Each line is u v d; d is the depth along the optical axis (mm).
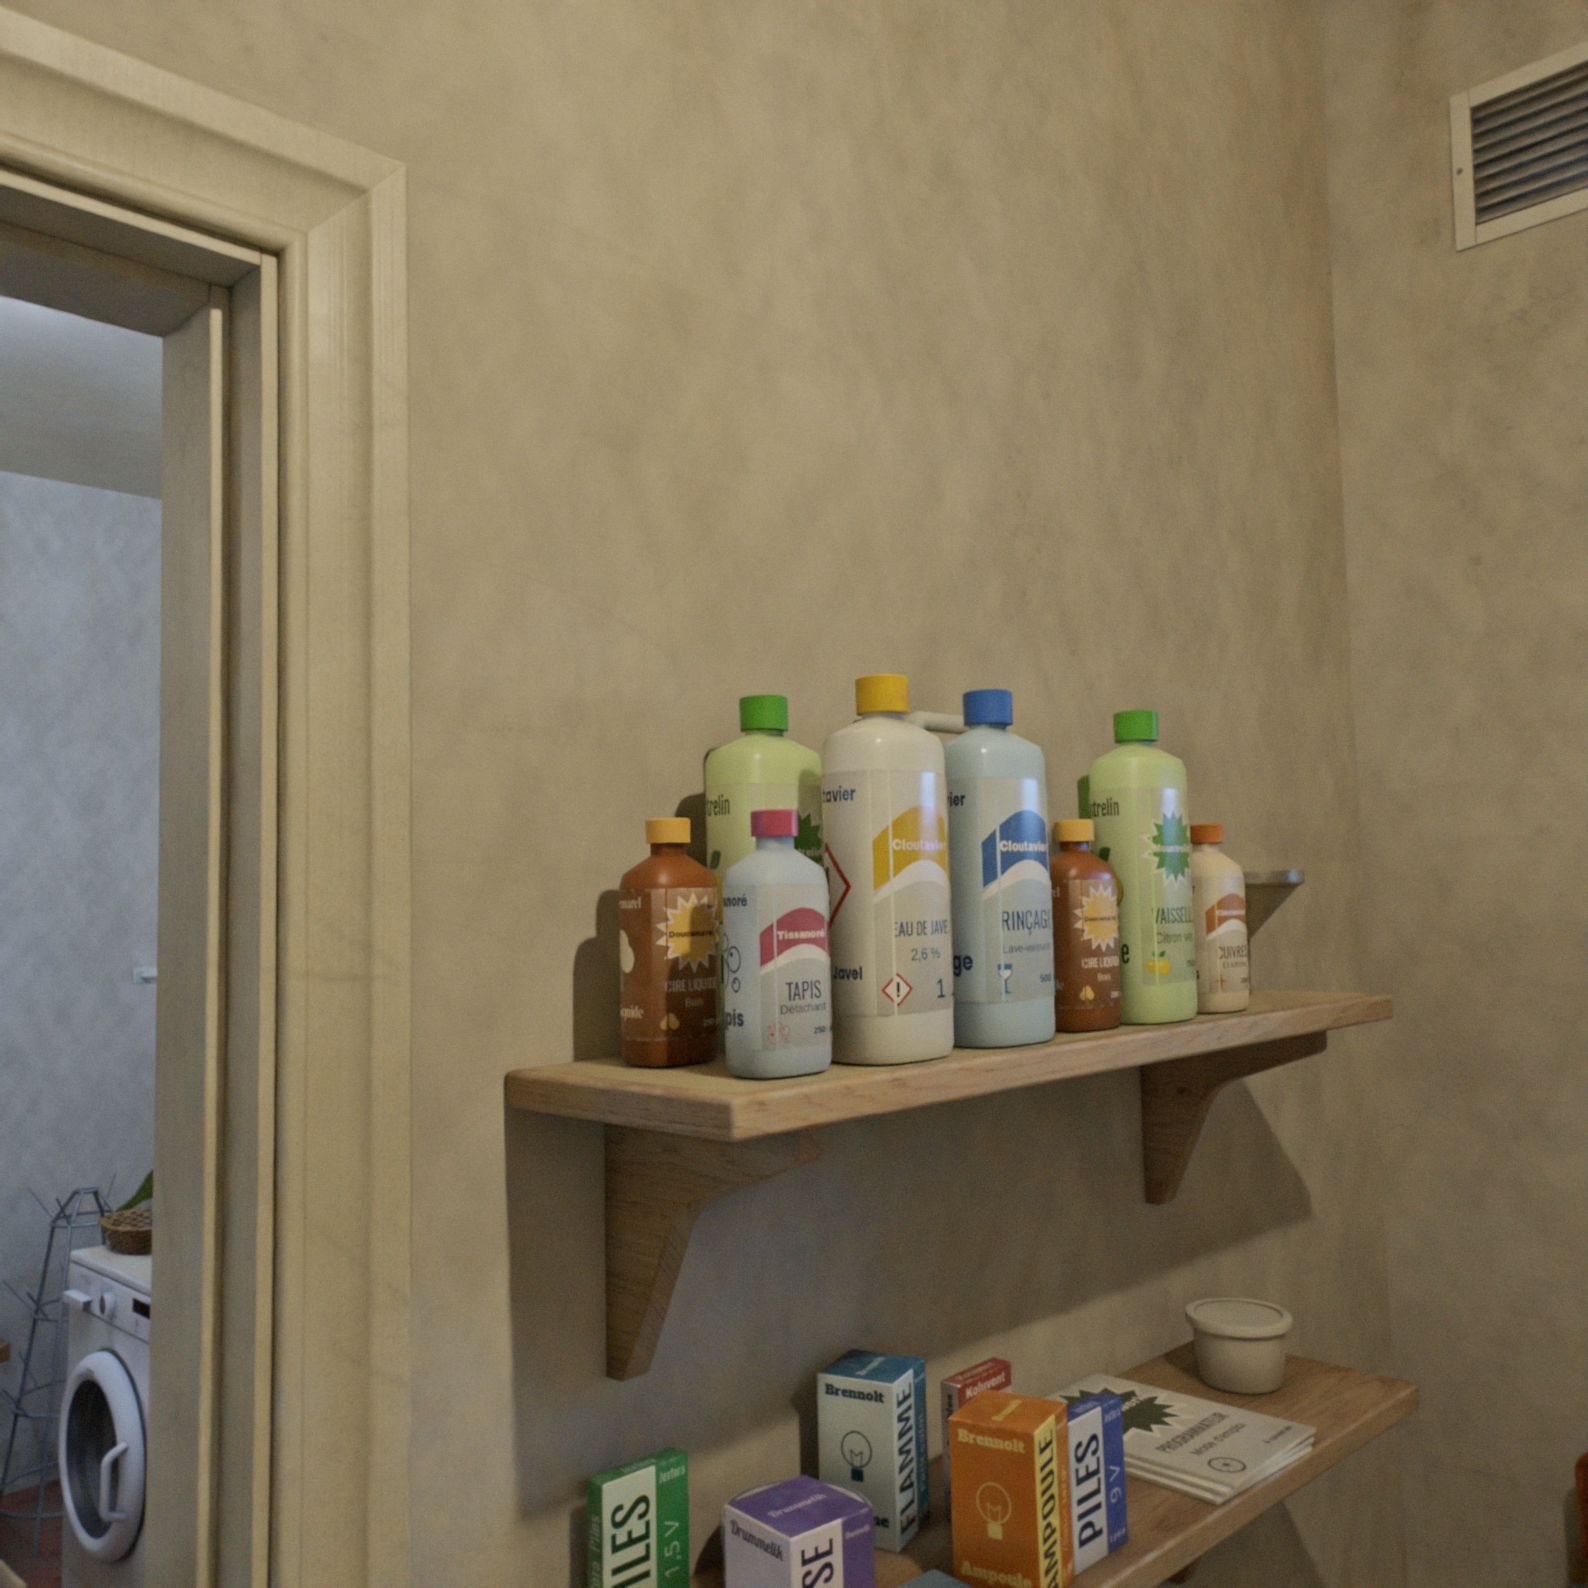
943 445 1287
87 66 753
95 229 790
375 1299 816
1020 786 985
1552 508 1708
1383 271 1864
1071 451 1436
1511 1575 1700
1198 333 1641
